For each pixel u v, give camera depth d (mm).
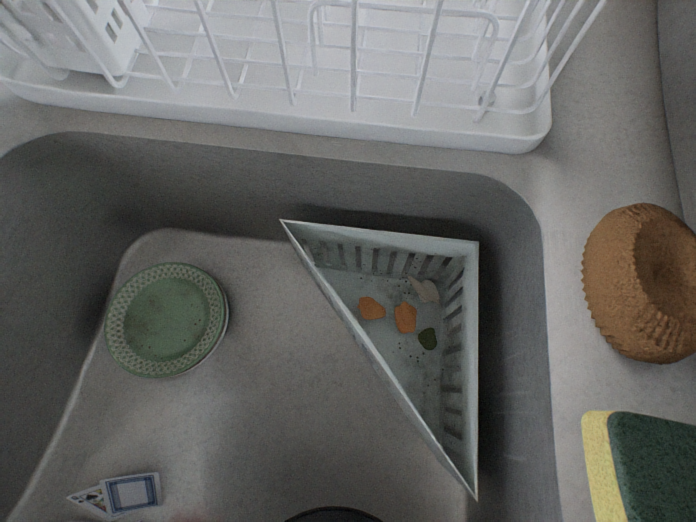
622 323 224
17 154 313
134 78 330
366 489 379
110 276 448
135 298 422
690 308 216
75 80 329
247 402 408
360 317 429
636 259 227
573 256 272
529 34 316
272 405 407
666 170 296
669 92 313
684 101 298
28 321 348
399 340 419
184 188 382
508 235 328
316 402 408
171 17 356
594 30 349
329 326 436
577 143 306
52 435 396
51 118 319
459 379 345
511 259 329
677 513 193
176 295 426
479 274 403
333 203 370
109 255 442
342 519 373
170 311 420
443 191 327
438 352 414
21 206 328
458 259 385
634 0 358
